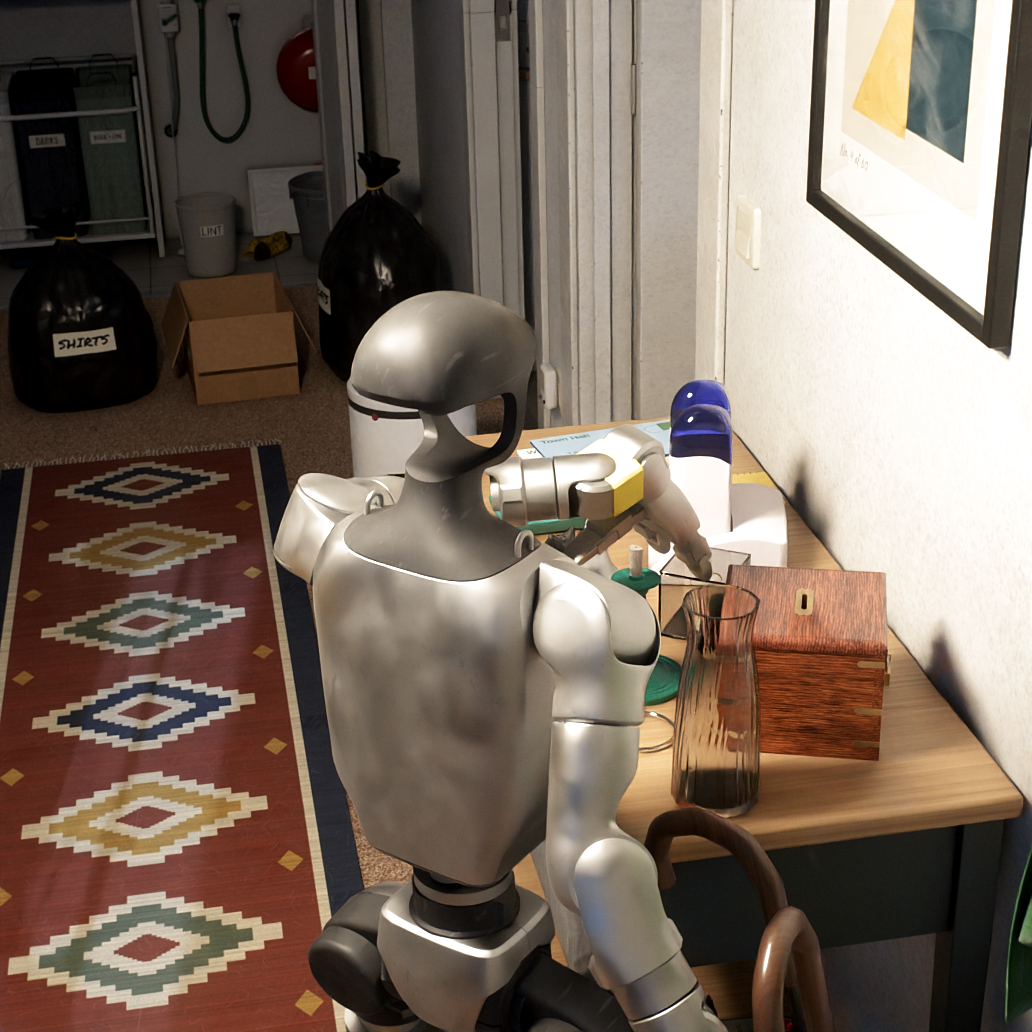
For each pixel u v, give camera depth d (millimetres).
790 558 2127
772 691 1719
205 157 6179
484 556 1386
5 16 6121
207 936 2782
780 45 2173
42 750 3278
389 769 1487
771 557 2049
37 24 6150
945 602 1848
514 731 1406
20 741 3308
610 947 1324
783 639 1694
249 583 3860
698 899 1685
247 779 3175
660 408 3547
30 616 3749
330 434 4617
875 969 2179
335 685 1485
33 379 4749
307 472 4401
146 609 3764
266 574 3896
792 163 2174
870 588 1780
